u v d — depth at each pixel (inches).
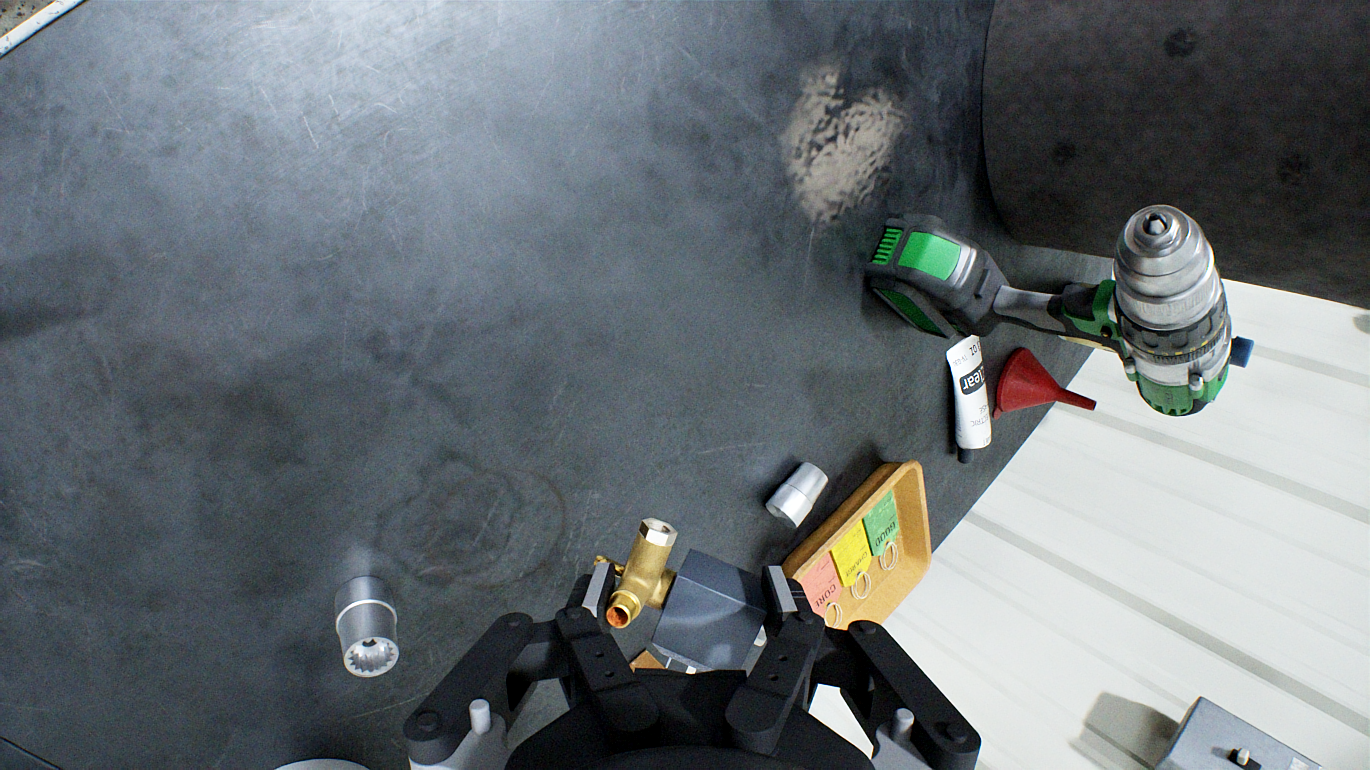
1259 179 10.42
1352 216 8.96
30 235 5.65
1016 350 22.84
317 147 7.54
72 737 7.59
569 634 6.05
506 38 8.45
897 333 17.22
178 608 8.33
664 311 12.08
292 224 7.71
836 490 18.23
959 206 16.98
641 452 13.06
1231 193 11.24
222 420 7.99
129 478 7.36
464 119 8.58
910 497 19.92
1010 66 14.72
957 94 15.17
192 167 6.66
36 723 7.13
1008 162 16.37
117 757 8.20
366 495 9.78
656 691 5.13
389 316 9.02
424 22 7.70
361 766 11.50
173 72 6.08
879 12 12.50
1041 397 22.07
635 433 12.77
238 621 9.04
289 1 6.58
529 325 10.50
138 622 7.96
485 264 9.64
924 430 20.32
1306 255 10.65
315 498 9.25
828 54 12.11
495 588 12.06
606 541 13.40
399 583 10.71
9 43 4.70
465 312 9.73
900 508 20.80
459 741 4.54
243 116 6.82
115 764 8.20
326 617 10.03
